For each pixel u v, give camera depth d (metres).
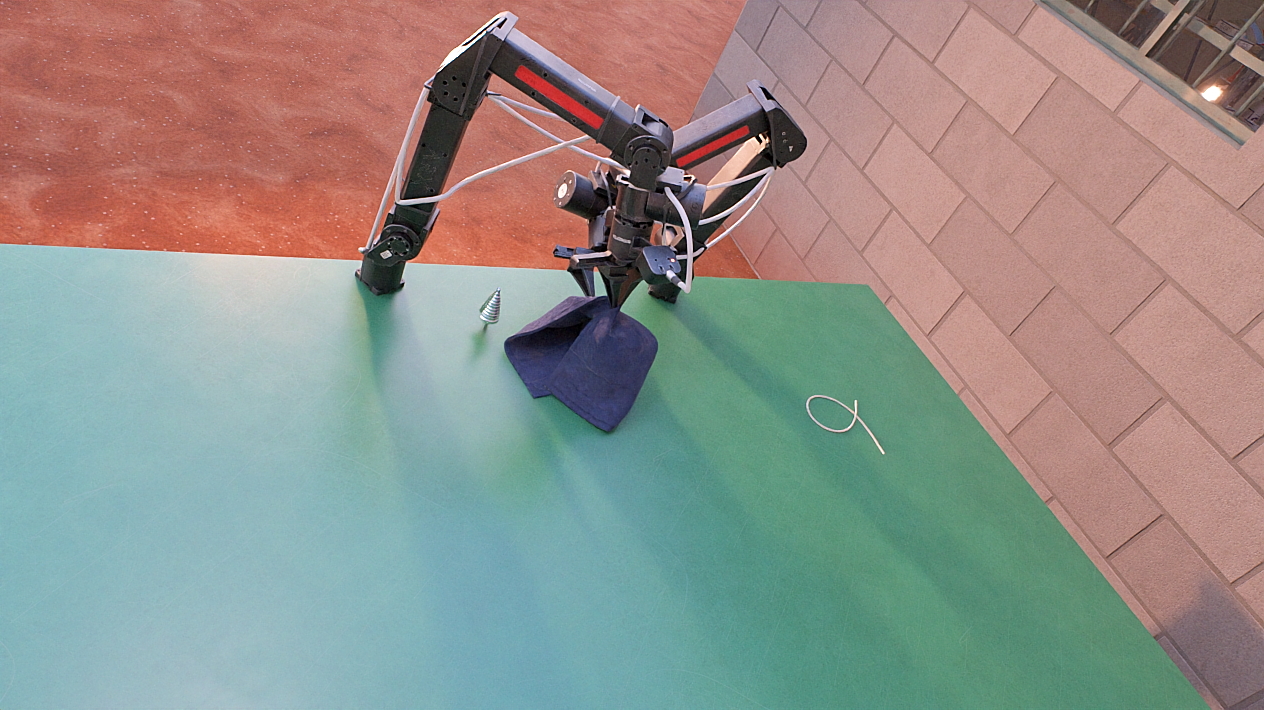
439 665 0.914
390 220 1.211
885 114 2.807
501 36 1.022
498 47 1.024
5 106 2.439
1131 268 2.125
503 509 1.093
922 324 2.671
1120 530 2.142
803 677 1.082
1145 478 2.092
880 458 1.471
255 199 2.558
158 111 2.683
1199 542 1.987
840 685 1.094
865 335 1.751
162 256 1.182
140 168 2.466
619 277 1.197
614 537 1.128
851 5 2.939
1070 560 1.468
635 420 1.306
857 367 1.652
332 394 1.121
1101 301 2.189
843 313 1.782
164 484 0.943
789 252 3.198
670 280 1.131
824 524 1.299
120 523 0.894
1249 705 1.900
